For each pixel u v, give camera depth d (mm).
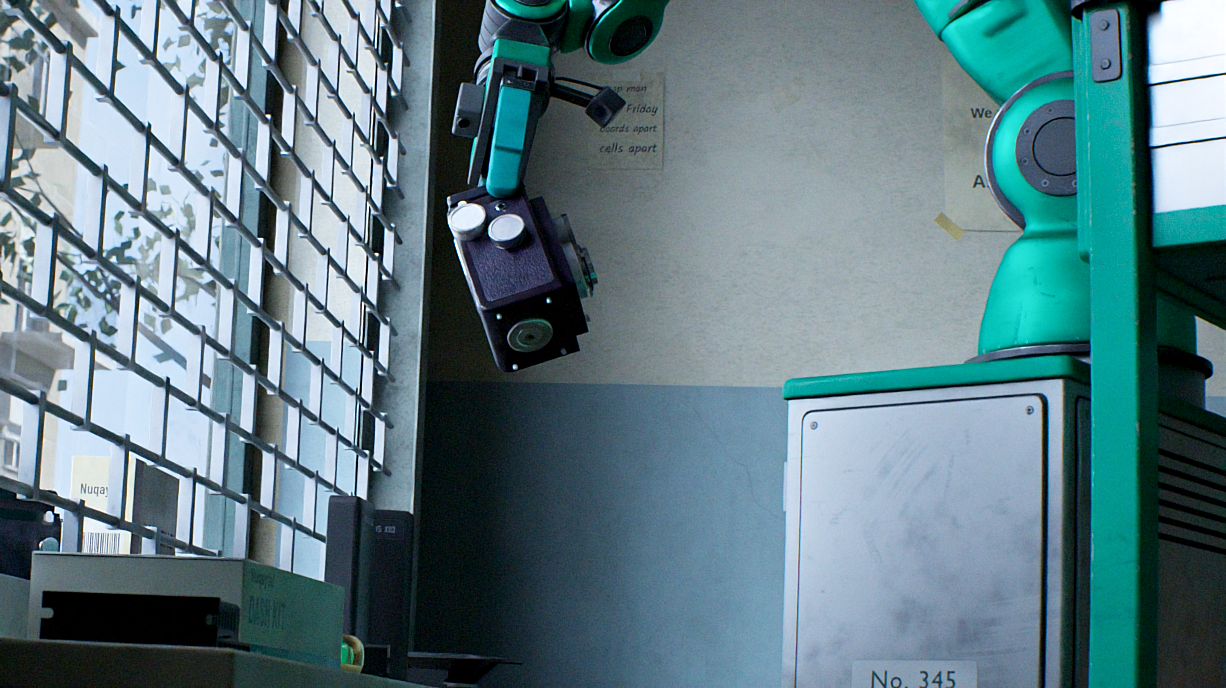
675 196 3047
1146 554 1136
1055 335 1427
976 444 1264
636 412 3011
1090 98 1185
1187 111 1161
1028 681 1217
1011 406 1251
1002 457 1250
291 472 2791
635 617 2967
